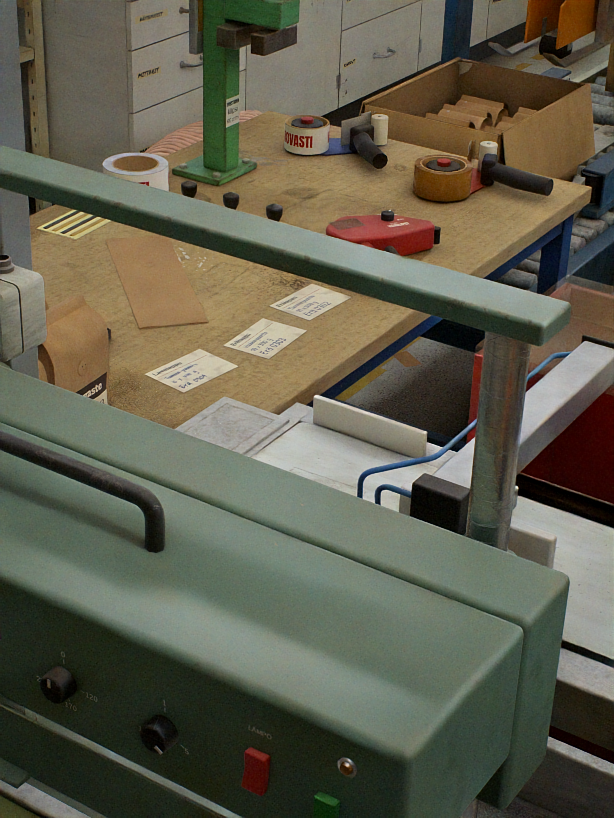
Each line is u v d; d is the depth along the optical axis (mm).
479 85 3267
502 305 885
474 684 823
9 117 1344
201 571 904
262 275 2342
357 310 2241
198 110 4716
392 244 2395
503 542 962
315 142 2804
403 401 3797
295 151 2815
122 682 872
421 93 3160
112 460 1014
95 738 909
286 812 837
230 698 825
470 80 3274
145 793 896
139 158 2651
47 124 4620
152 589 887
